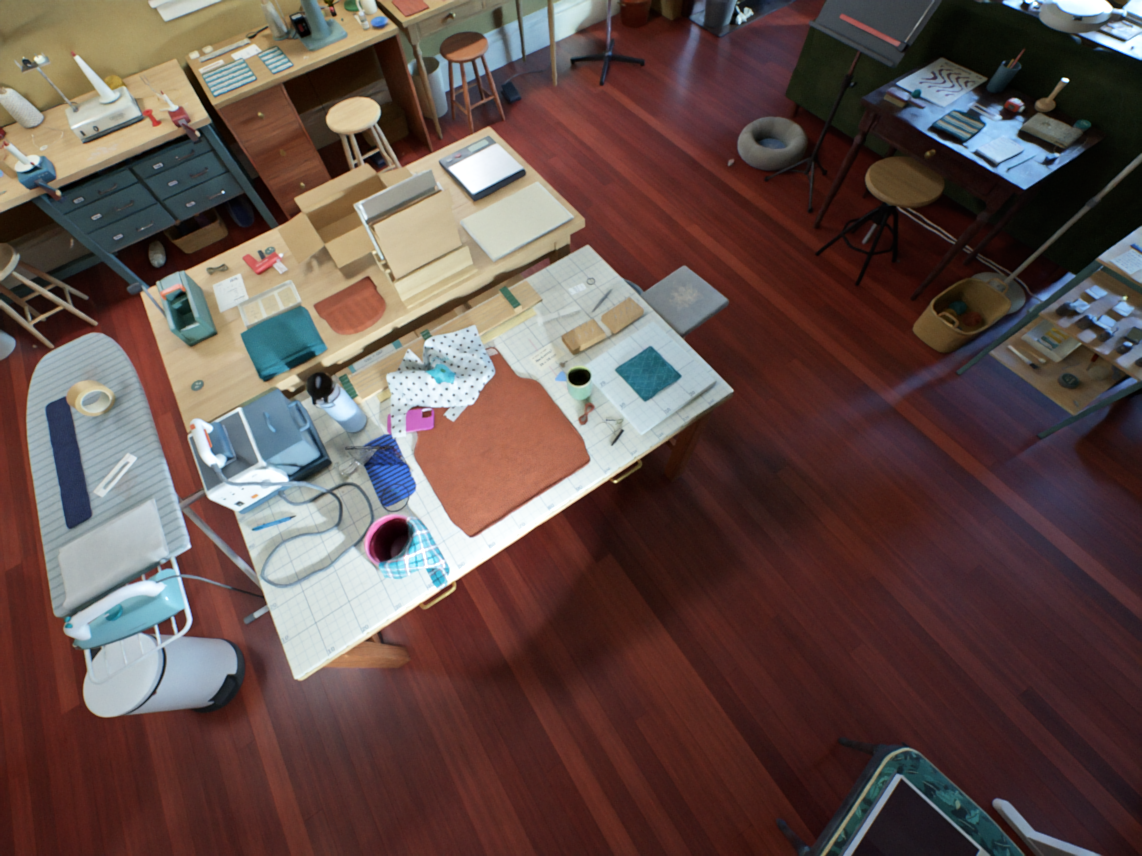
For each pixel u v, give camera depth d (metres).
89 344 1.725
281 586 1.365
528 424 1.529
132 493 1.452
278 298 1.717
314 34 2.722
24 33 2.447
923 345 2.454
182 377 1.602
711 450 2.301
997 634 1.880
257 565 1.408
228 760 1.903
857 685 1.844
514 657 1.981
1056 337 2.180
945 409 2.297
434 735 1.884
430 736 1.883
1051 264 2.606
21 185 2.374
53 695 2.060
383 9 3.064
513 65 3.830
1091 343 1.866
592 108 3.511
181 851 1.788
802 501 2.162
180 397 1.567
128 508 1.432
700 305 1.938
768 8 3.870
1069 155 1.960
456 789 1.803
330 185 1.831
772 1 3.909
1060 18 1.631
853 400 2.354
